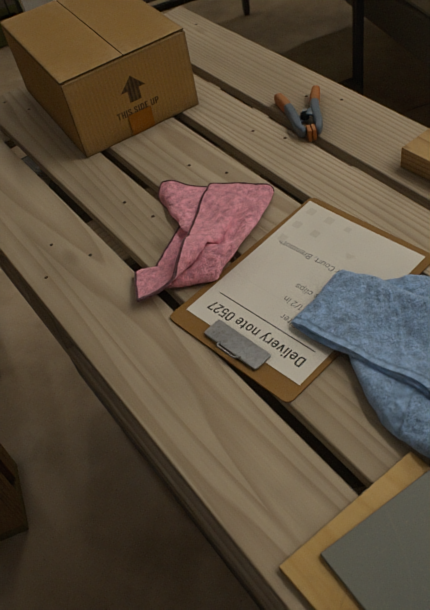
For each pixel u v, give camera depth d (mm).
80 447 2157
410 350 829
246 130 1237
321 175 1118
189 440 828
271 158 1170
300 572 694
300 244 1014
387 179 1095
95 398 2275
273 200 1097
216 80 1381
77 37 1250
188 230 1052
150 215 1123
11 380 2387
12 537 1991
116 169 1224
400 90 3158
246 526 745
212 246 991
